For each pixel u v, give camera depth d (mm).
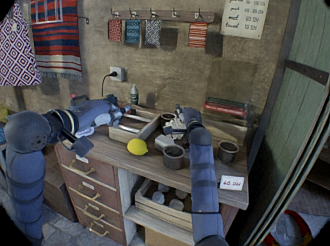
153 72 989
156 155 638
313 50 448
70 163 751
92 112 357
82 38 1089
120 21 870
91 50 1096
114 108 414
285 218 1205
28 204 272
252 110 868
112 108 407
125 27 868
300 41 570
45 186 984
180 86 962
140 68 1011
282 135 588
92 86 1211
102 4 945
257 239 634
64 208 1004
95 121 361
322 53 388
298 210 1267
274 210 532
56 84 1346
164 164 581
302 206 1302
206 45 834
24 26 886
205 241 355
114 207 756
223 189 508
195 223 388
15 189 252
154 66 972
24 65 967
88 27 1043
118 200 717
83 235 1007
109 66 1090
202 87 917
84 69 1179
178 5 807
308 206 1296
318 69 399
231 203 479
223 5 739
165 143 636
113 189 697
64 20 1060
